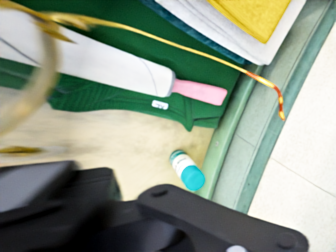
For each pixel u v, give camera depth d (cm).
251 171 36.9
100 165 26.8
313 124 33.4
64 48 17.2
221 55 33.3
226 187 40.6
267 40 25.7
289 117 35.7
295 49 37.8
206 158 42.6
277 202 34.2
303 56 35.7
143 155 30.3
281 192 34.1
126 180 29.7
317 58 35.1
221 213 5.1
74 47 17.5
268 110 38.2
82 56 17.7
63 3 19.5
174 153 34.8
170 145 34.2
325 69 34.0
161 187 5.3
